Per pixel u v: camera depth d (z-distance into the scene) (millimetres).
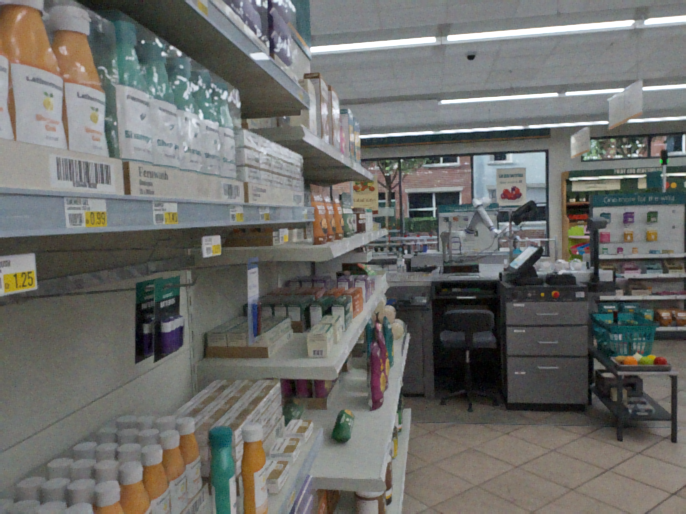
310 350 1723
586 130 8459
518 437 3447
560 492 2757
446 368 4473
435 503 2695
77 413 1069
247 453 1065
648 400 3608
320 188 1819
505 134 11222
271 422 1445
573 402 3790
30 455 942
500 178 11360
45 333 986
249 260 1257
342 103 7282
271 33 1263
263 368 1645
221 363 1692
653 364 3340
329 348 1751
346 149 2846
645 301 6098
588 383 3961
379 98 7204
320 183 3608
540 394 3820
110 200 553
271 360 1707
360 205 11841
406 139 11530
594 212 6111
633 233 6066
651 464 3022
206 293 1815
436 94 7090
